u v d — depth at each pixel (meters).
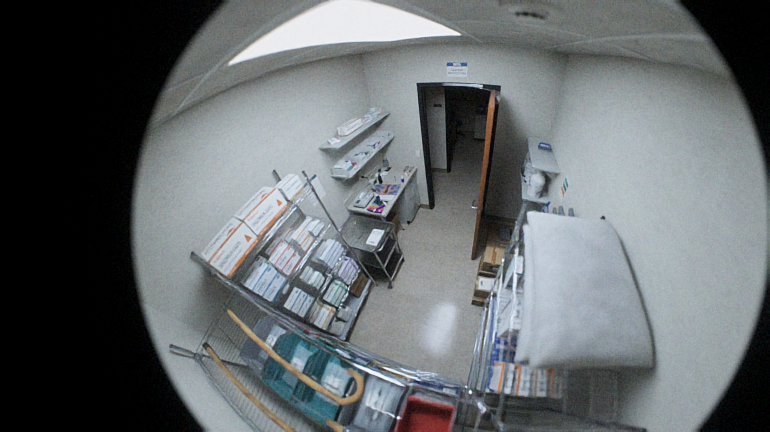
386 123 2.453
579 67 1.141
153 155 0.351
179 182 0.535
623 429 0.300
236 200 0.953
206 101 0.561
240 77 0.574
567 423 0.606
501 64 1.625
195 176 0.629
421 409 0.448
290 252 1.141
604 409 0.451
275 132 1.147
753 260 0.144
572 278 0.492
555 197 1.661
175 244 0.543
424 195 3.348
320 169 1.753
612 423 0.352
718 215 0.248
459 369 1.843
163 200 0.452
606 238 0.583
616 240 0.590
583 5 0.212
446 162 4.187
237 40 0.186
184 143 0.513
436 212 3.507
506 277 1.122
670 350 0.310
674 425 0.184
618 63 0.649
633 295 0.431
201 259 0.699
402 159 2.874
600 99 0.886
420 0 0.295
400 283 2.574
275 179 1.263
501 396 0.485
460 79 1.845
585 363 0.369
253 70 0.572
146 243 0.364
